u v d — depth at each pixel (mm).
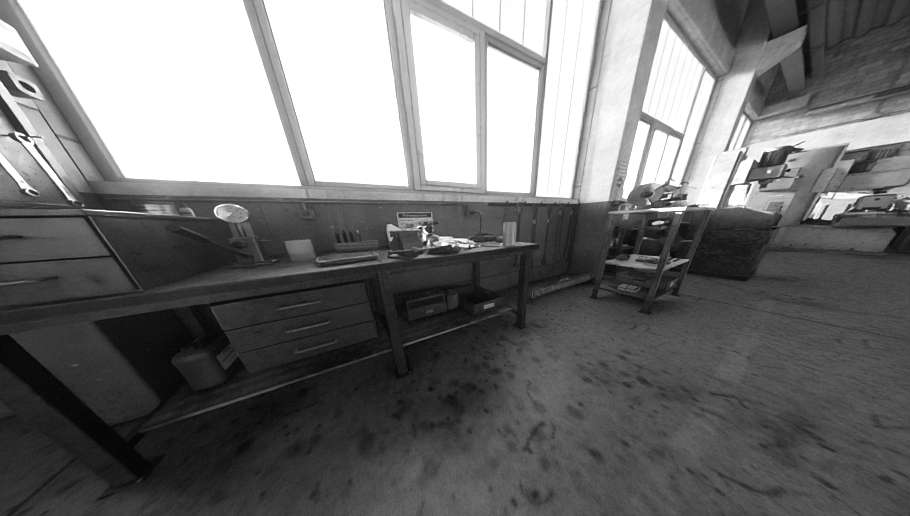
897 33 3901
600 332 1388
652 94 2805
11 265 428
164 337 974
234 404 921
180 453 725
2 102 547
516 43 1603
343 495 596
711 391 897
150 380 870
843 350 1124
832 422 748
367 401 911
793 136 4982
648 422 773
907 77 3909
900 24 3867
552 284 2060
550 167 2246
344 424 809
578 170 2439
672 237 1403
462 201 1717
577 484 601
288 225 1192
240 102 1028
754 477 602
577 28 1886
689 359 1099
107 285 497
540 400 884
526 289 1383
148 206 710
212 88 973
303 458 695
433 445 721
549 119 2040
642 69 1852
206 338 906
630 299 1918
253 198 1085
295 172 1210
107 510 582
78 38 784
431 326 1293
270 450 724
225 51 960
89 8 777
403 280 1663
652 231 3147
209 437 778
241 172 1101
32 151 558
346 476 641
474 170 1768
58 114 791
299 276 675
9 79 639
